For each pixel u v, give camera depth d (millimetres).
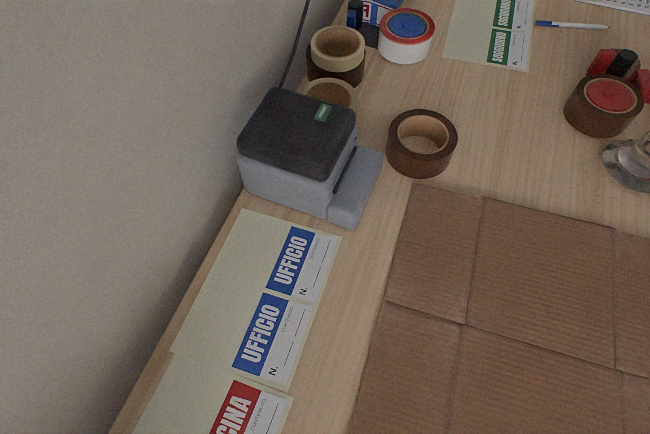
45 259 386
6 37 299
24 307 380
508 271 612
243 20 603
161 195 531
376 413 520
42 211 368
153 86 458
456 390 532
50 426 461
